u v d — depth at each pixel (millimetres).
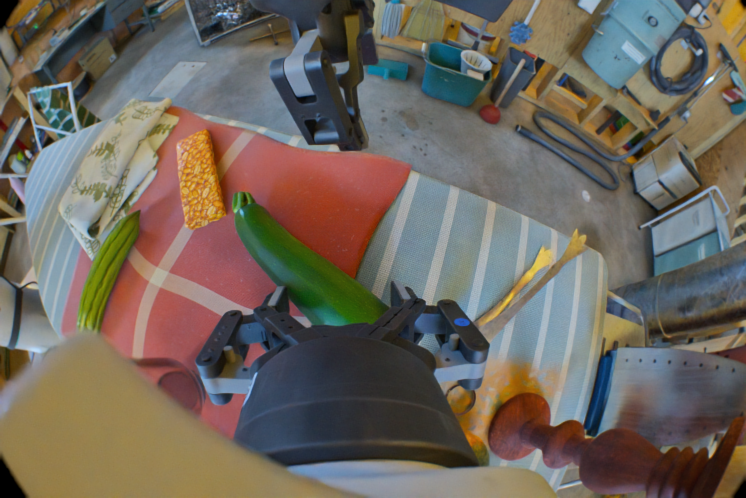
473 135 1448
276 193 262
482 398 226
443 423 59
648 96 1037
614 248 1368
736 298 137
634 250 1398
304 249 214
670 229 1145
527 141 1505
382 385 65
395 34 1453
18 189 310
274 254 205
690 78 629
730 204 732
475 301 254
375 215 267
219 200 238
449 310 157
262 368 81
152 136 264
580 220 1383
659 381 149
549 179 1436
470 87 1343
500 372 234
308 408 55
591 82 1239
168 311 213
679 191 1209
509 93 1438
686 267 271
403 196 278
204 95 1350
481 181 1355
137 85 1351
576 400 231
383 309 197
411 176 286
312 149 283
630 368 197
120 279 212
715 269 192
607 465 87
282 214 257
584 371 242
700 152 1028
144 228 233
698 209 890
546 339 250
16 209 807
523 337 248
